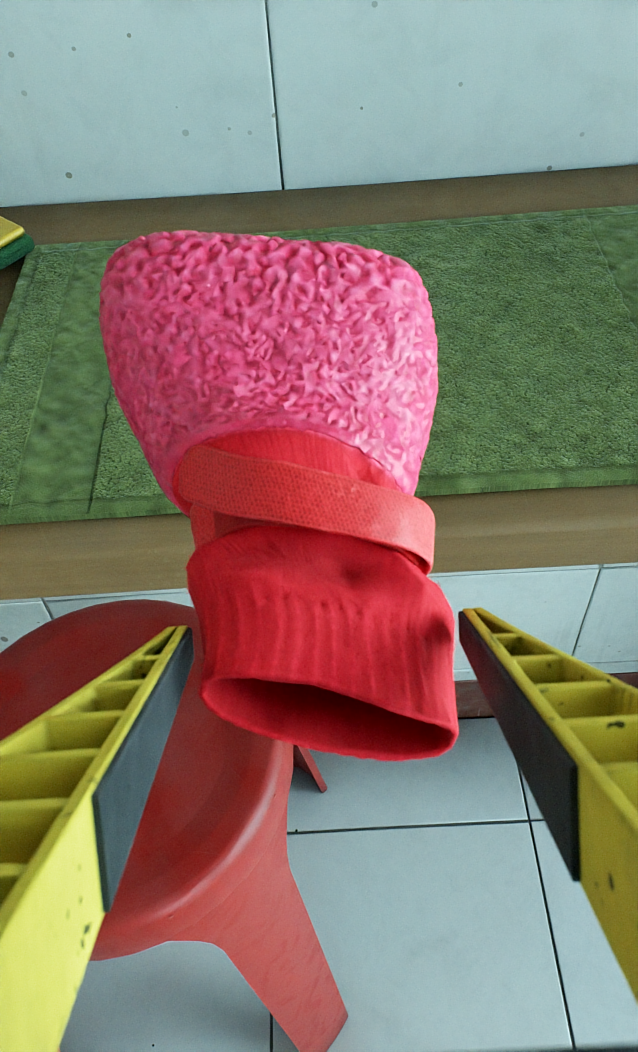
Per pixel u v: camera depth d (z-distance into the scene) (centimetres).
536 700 12.3
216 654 15.9
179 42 51.6
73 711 13.6
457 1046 94.2
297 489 18.4
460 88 54.2
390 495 18.9
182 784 68.2
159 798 67.6
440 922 102.3
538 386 43.6
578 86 54.4
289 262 20.9
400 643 16.8
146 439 21.5
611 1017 95.3
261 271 20.9
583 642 105.0
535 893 103.9
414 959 99.9
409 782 113.4
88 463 41.7
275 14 50.6
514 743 13.3
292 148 56.7
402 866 106.6
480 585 95.2
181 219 56.4
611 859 9.3
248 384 20.6
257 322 20.8
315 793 113.1
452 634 18.3
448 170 58.2
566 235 52.2
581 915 102.1
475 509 39.0
